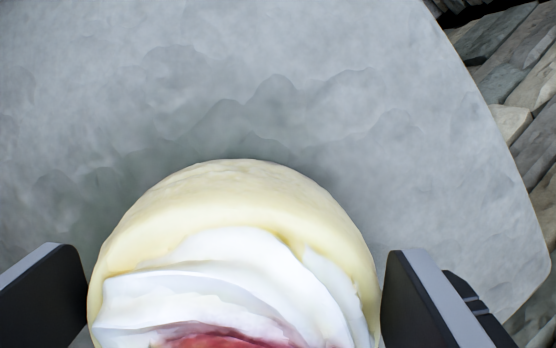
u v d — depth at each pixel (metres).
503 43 0.459
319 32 0.091
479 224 0.110
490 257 0.115
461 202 0.107
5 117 0.087
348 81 0.095
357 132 0.099
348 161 0.100
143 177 0.096
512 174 0.108
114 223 0.098
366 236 0.106
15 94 0.086
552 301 0.138
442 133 0.101
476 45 0.523
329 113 0.097
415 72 0.096
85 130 0.091
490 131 0.103
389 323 0.061
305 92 0.095
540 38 0.357
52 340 0.055
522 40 0.419
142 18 0.086
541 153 0.233
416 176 0.104
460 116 0.101
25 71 0.085
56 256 0.062
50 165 0.092
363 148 0.100
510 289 0.120
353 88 0.096
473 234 0.111
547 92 0.283
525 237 0.115
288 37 0.091
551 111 0.257
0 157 0.090
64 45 0.085
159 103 0.092
